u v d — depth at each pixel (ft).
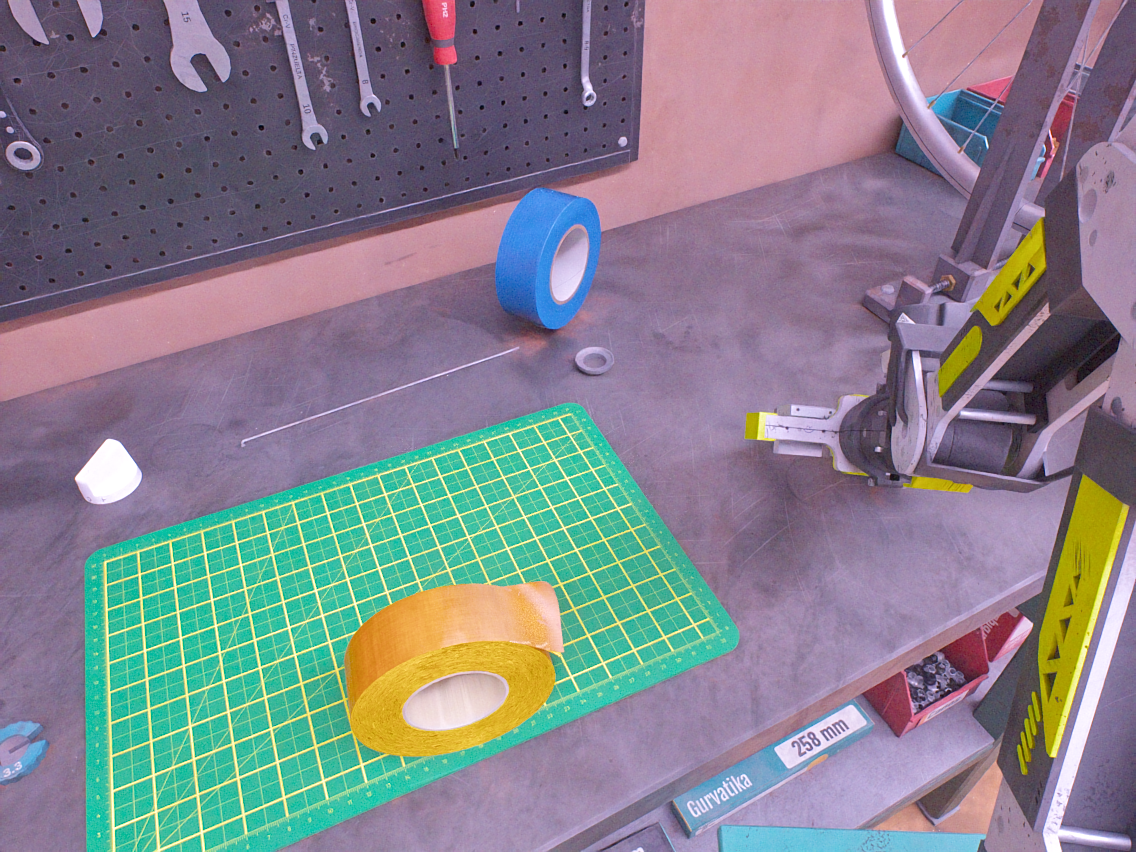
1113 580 0.844
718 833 1.580
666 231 3.344
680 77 3.122
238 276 2.790
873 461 1.897
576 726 1.780
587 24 2.701
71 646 1.953
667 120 3.219
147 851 1.596
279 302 2.924
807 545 2.135
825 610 1.987
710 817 3.375
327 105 2.516
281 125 2.489
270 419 2.540
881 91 3.667
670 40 3.002
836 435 2.042
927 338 1.590
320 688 1.847
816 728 3.649
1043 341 1.313
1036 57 2.285
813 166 3.764
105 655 1.920
